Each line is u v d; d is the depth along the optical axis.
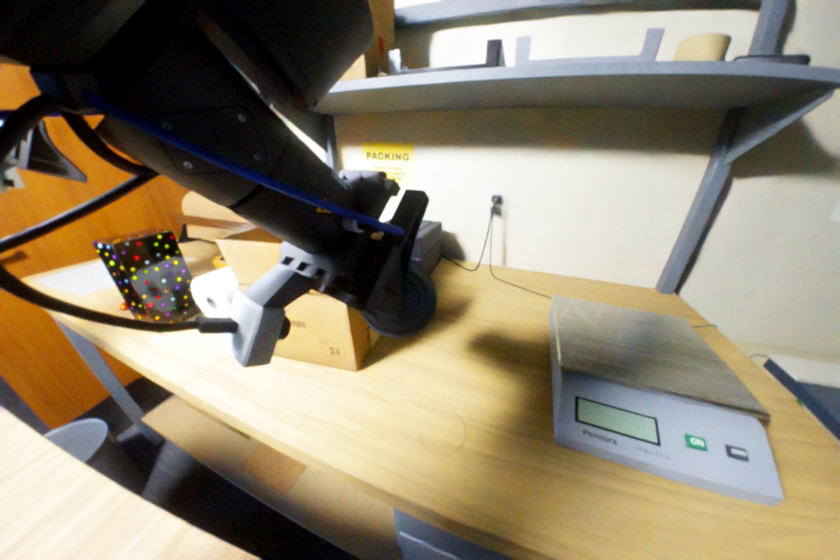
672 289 0.692
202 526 0.807
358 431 0.320
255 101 0.103
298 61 0.097
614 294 0.698
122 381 1.074
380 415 0.342
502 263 0.901
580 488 0.261
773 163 0.551
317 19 0.094
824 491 0.229
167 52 0.074
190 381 0.380
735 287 0.682
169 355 0.428
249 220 0.127
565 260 0.822
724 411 0.285
